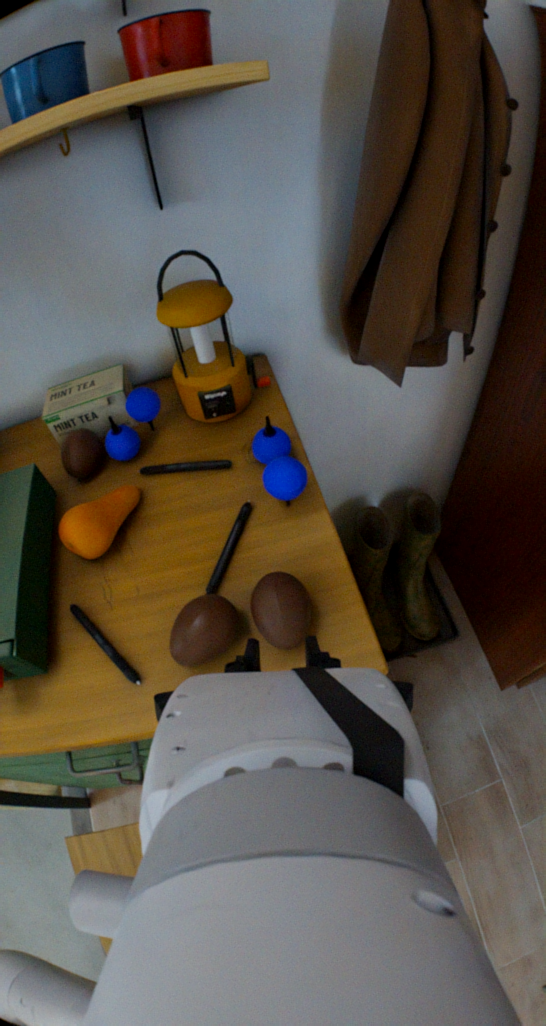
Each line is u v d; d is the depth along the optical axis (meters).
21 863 0.887
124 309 0.585
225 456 0.574
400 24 0.225
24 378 0.617
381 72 0.301
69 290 0.530
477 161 0.364
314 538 0.491
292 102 0.393
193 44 0.208
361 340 0.670
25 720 0.382
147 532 0.512
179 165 0.436
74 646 0.431
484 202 0.437
